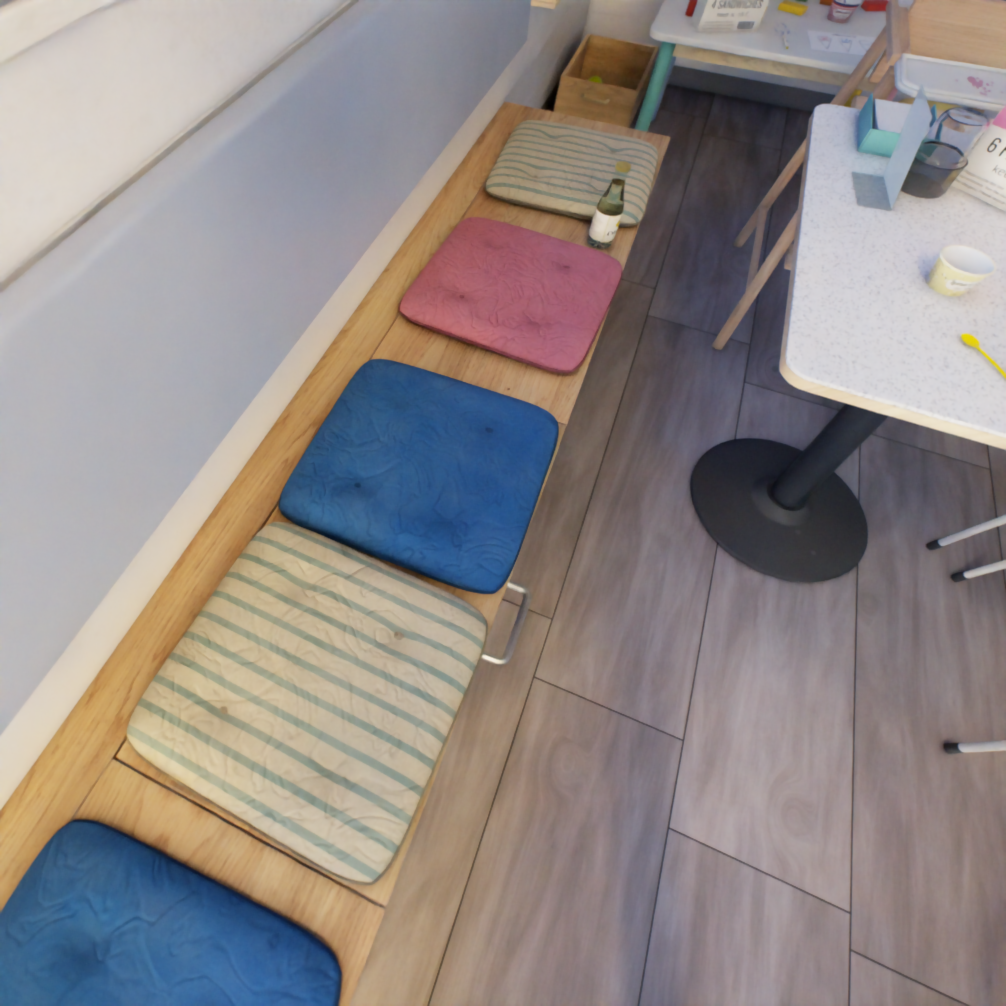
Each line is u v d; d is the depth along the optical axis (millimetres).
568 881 1123
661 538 1526
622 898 1108
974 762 1235
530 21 1986
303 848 749
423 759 800
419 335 1293
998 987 1035
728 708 1295
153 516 828
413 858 1144
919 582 1456
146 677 894
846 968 1052
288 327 1004
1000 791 1205
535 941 1073
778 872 1130
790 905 1102
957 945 1069
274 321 960
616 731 1270
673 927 1084
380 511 1003
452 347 1273
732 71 2756
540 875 1128
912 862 1139
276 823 758
